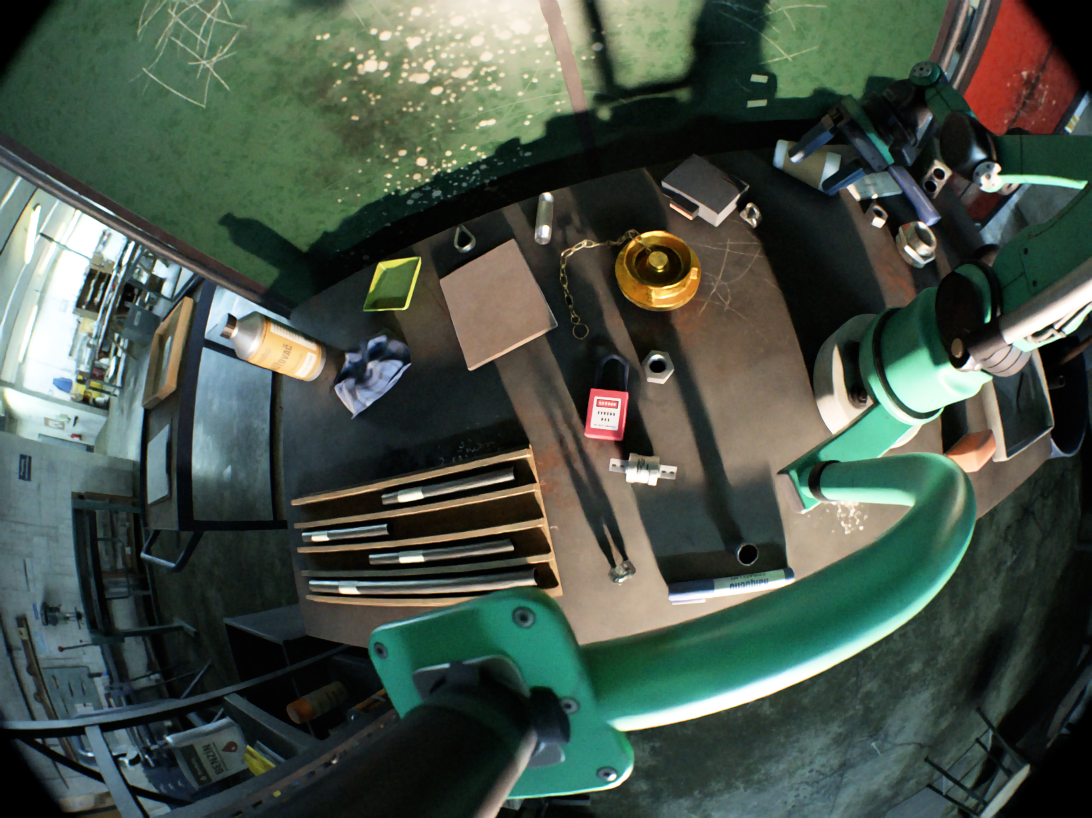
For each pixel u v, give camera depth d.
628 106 0.474
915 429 0.233
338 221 0.609
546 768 0.059
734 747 0.759
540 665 0.067
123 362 3.924
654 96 0.452
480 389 0.430
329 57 0.290
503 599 0.073
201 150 0.323
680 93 0.443
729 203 0.362
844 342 0.276
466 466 0.393
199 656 1.642
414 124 0.452
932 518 0.052
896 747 0.458
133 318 2.719
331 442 0.485
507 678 0.067
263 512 1.578
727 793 0.686
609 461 0.370
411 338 0.479
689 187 0.381
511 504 0.383
